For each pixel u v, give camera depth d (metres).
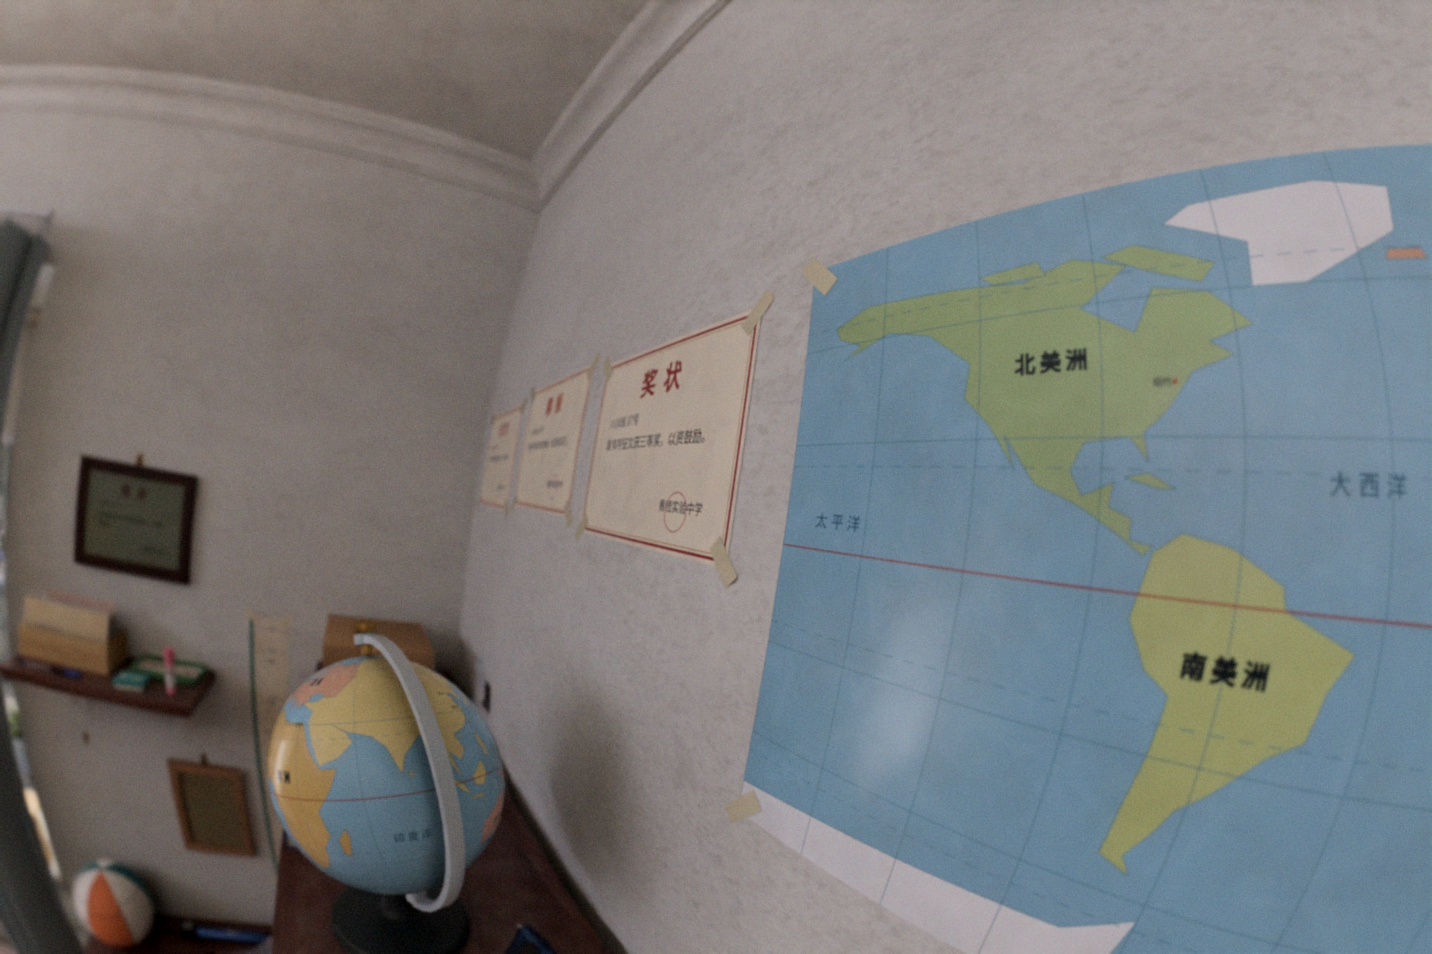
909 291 0.253
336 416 0.908
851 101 0.304
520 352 0.954
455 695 0.357
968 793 0.184
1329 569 0.088
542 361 0.803
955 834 0.183
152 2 0.294
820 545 0.282
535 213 1.129
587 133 0.866
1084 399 0.173
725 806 0.305
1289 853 0.073
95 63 0.336
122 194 0.530
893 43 0.272
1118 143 0.155
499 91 0.788
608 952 0.360
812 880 0.239
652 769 0.382
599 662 0.479
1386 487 0.072
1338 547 0.086
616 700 0.443
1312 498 0.096
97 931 0.320
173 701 0.570
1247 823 0.091
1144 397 0.152
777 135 0.372
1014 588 0.189
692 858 0.324
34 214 0.351
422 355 1.009
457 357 1.056
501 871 0.448
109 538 0.597
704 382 0.400
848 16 0.314
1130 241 0.155
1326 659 0.084
